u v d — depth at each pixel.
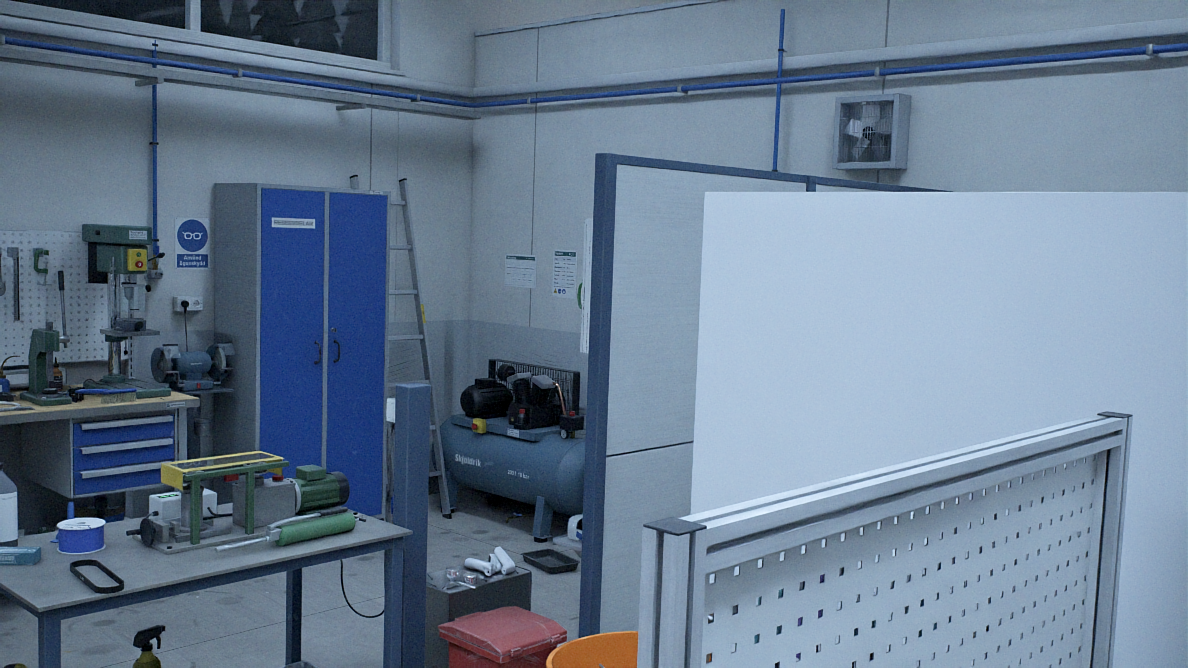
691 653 0.980
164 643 4.666
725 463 2.419
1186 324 1.789
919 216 2.089
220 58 6.051
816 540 1.172
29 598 2.744
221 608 5.109
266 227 5.874
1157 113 4.499
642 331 3.665
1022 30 4.858
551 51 6.857
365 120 6.792
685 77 6.097
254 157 6.290
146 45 5.759
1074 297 1.905
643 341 3.673
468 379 7.545
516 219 7.144
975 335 2.026
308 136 6.523
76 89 5.570
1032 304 1.954
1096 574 1.751
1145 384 1.835
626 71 6.443
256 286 5.865
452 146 7.286
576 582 5.668
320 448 6.236
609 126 6.554
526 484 6.429
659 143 6.297
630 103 6.433
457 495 7.424
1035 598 1.614
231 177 6.202
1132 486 1.856
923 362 2.097
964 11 5.034
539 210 6.994
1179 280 1.793
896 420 2.140
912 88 5.224
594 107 6.630
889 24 5.290
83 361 5.662
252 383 5.938
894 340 2.135
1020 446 1.446
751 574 1.092
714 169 3.854
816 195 2.236
